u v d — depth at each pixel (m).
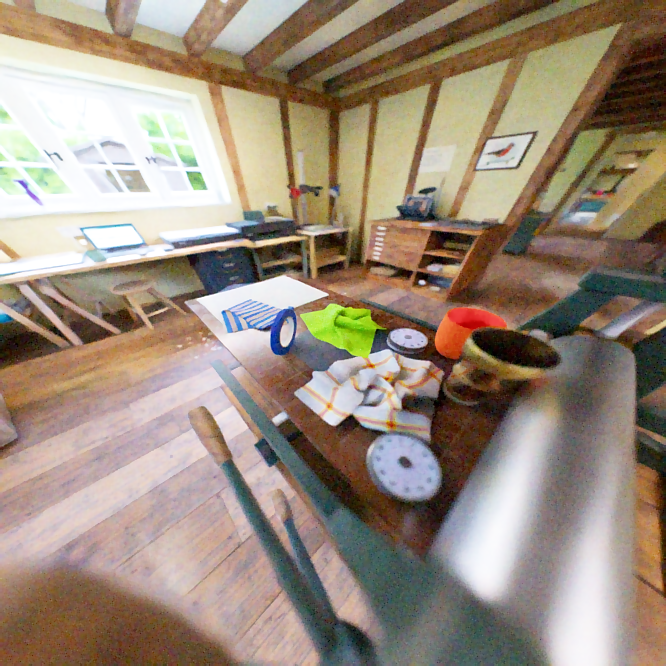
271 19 1.300
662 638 0.230
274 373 0.396
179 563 0.667
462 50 1.518
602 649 0.103
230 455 0.292
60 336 1.745
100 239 1.575
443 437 0.289
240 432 1.025
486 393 0.286
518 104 1.476
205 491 0.826
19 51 1.144
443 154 1.904
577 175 4.327
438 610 0.059
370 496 0.236
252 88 1.788
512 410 0.243
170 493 0.823
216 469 0.891
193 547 0.697
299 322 0.546
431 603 0.060
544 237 4.634
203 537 0.717
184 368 1.403
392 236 2.121
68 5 1.153
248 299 0.657
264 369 0.405
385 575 0.103
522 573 0.123
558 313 0.338
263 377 0.388
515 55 1.375
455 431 0.296
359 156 2.444
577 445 0.181
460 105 1.671
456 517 0.164
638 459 0.371
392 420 0.287
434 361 0.413
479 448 0.277
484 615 0.057
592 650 0.102
